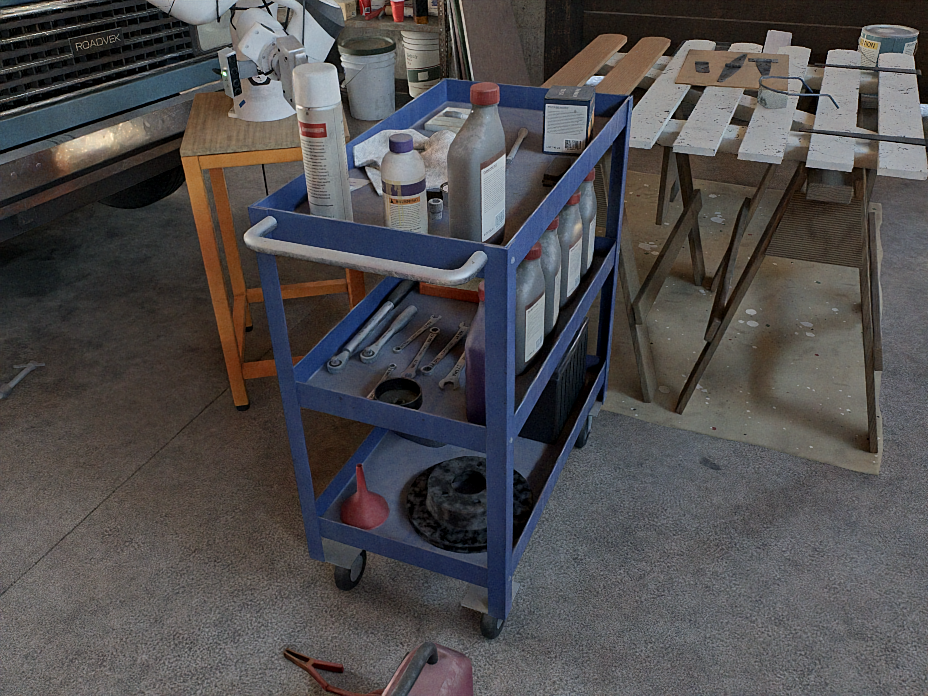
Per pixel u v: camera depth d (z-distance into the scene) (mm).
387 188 1199
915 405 2253
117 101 2458
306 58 1563
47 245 3217
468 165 1122
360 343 1594
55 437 2225
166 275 2986
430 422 1352
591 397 1930
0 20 2108
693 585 1757
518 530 1604
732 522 1907
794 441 2138
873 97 2733
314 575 1805
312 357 1516
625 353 2496
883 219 3236
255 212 1260
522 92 1768
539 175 1470
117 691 1578
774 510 1936
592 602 1726
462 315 1696
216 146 1904
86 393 2391
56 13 2248
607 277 1924
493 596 1513
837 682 1558
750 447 2125
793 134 1888
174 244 3198
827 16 4280
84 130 2323
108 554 1870
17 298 2870
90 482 2072
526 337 1473
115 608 1743
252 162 1937
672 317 2660
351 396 1393
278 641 1664
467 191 1143
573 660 1611
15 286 2944
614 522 1916
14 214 2139
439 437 1362
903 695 1532
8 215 2123
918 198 3394
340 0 4501
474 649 1637
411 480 1757
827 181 1754
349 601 1744
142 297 2855
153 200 3400
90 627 1703
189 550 1874
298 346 2573
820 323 2611
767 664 1594
